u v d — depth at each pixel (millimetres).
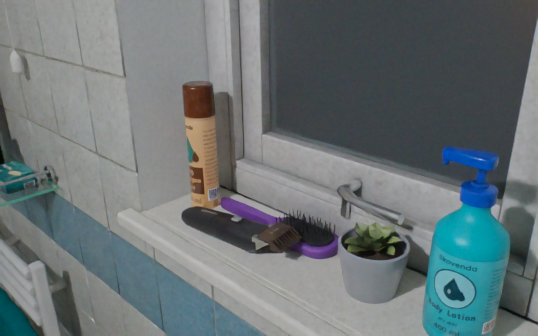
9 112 1125
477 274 458
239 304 668
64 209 1053
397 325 536
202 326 762
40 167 1083
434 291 493
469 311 475
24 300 1153
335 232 715
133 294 919
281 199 779
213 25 773
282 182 765
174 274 780
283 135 793
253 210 760
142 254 840
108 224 909
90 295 1095
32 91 985
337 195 702
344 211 679
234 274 629
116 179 827
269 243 639
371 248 552
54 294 1298
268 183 790
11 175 966
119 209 854
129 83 719
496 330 528
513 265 538
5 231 1477
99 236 955
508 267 543
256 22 736
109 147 811
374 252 574
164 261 789
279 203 785
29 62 952
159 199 816
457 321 483
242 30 762
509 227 551
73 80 834
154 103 759
